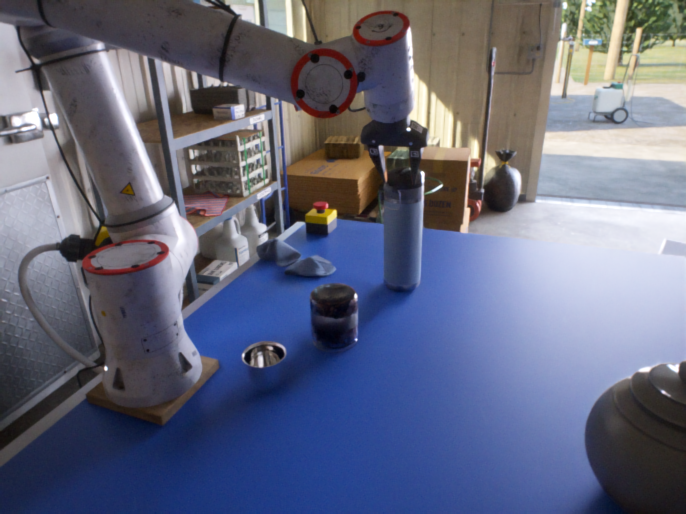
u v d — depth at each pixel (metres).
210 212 2.342
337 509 0.568
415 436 0.670
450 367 0.807
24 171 1.749
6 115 1.643
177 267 0.750
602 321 0.920
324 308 0.818
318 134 4.511
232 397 0.753
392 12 0.683
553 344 0.857
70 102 0.685
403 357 0.835
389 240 1.003
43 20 0.539
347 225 1.425
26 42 0.647
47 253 1.879
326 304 0.817
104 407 0.735
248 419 0.708
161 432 0.688
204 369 0.789
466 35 3.784
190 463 0.636
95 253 0.695
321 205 1.348
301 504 0.576
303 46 0.578
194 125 2.251
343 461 0.633
